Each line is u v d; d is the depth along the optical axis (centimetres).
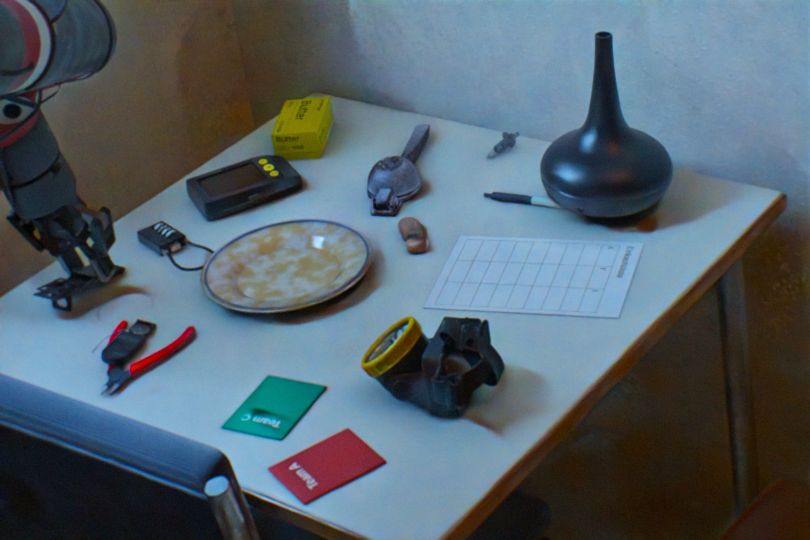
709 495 231.9
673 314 183.7
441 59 230.8
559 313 184.6
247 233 205.3
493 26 223.0
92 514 168.0
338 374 180.1
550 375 175.0
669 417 230.8
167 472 156.3
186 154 248.5
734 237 194.0
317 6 241.1
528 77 222.8
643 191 196.5
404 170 211.0
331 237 202.7
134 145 240.1
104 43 174.6
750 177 207.8
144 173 242.4
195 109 248.7
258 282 197.8
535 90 222.9
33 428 166.5
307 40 245.0
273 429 172.5
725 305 204.9
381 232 205.3
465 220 205.2
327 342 185.7
